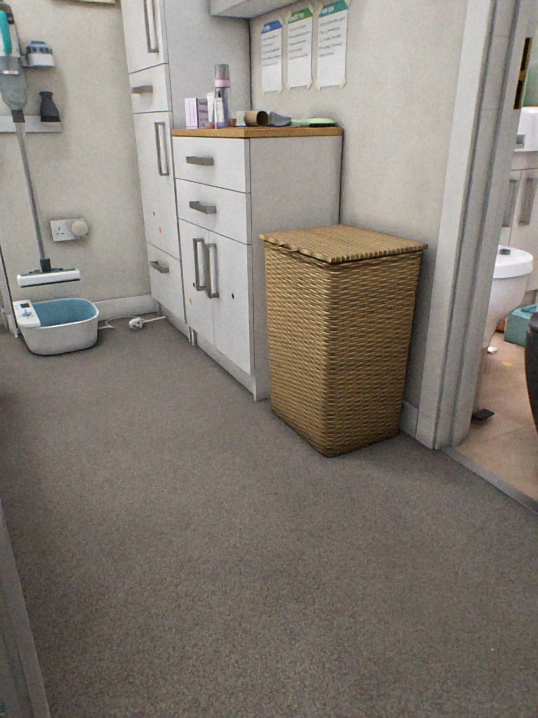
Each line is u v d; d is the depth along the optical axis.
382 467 1.494
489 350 2.211
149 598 1.093
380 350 1.473
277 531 1.265
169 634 1.016
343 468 1.492
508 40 1.189
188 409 1.816
